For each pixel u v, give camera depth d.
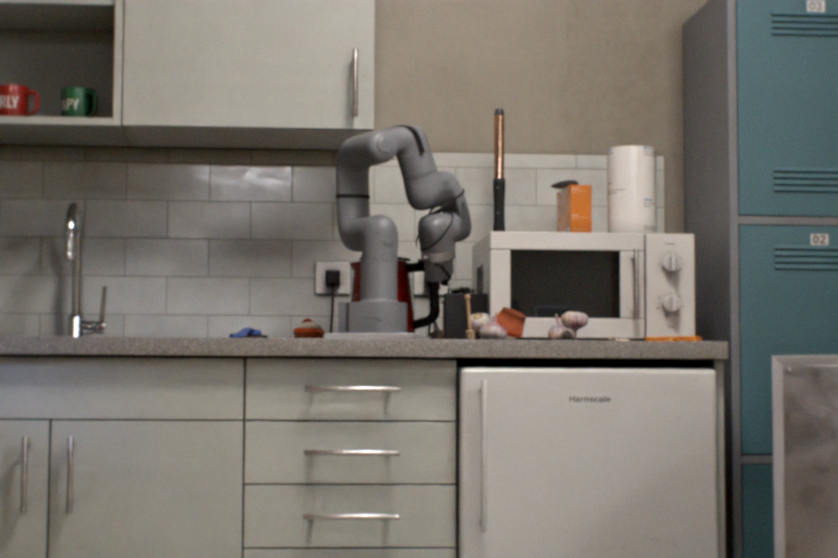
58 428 3.927
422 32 4.665
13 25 4.506
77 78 4.549
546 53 4.686
